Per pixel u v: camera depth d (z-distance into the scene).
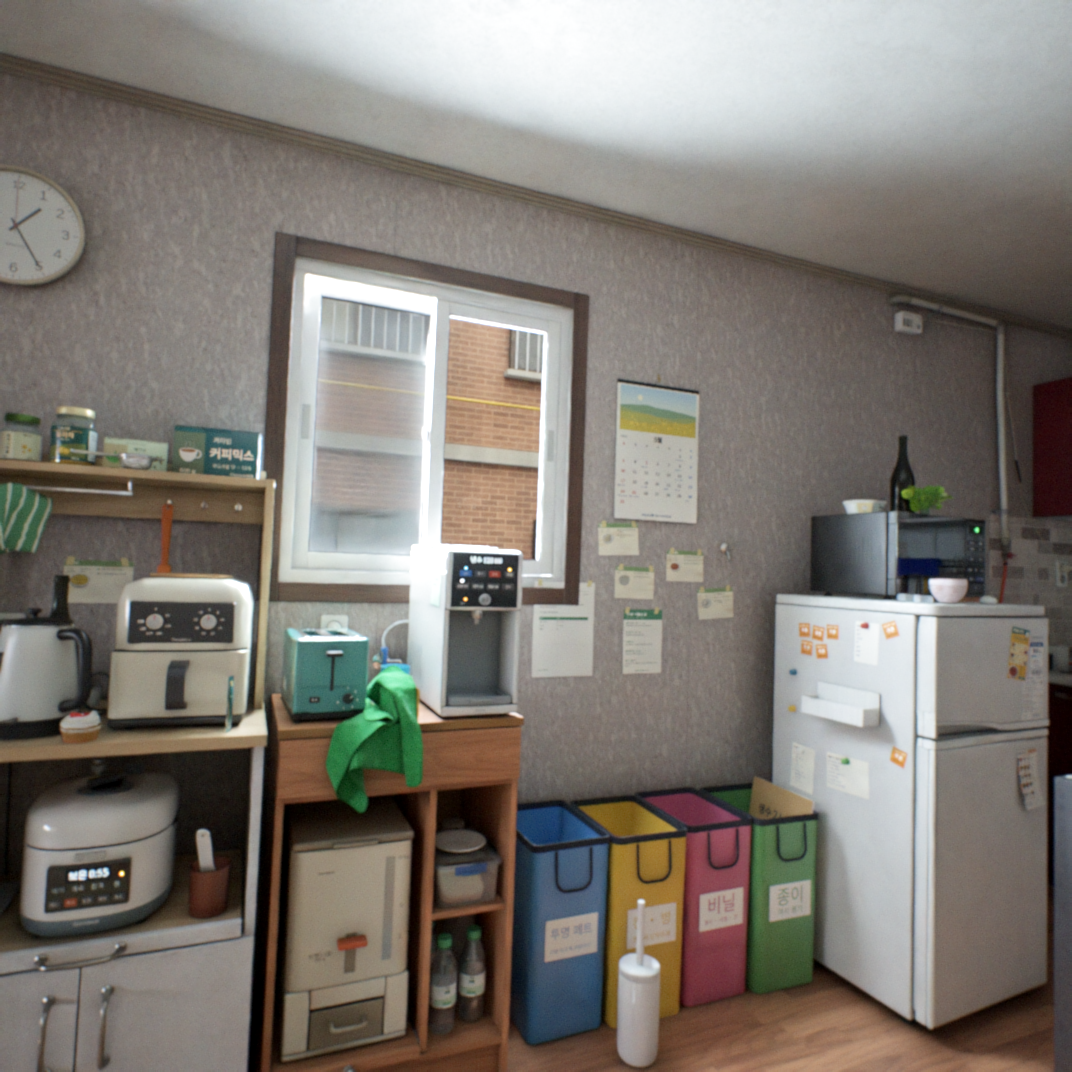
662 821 2.060
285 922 1.587
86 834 1.336
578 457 2.246
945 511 2.896
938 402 2.898
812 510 2.622
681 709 2.376
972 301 2.930
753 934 2.040
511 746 1.672
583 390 2.260
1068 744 2.737
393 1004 1.596
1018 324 3.090
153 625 1.418
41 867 1.322
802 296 2.634
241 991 1.406
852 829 2.071
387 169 2.043
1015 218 2.254
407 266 2.050
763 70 1.635
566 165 2.048
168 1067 1.353
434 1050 1.600
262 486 1.682
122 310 1.772
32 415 1.693
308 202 1.954
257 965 1.849
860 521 2.220
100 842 1.344
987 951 1.935
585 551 2.254
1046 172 1.997
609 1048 1.775
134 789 1.459
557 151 1.981
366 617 1.983
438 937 1.685
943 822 1.866
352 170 2.004
